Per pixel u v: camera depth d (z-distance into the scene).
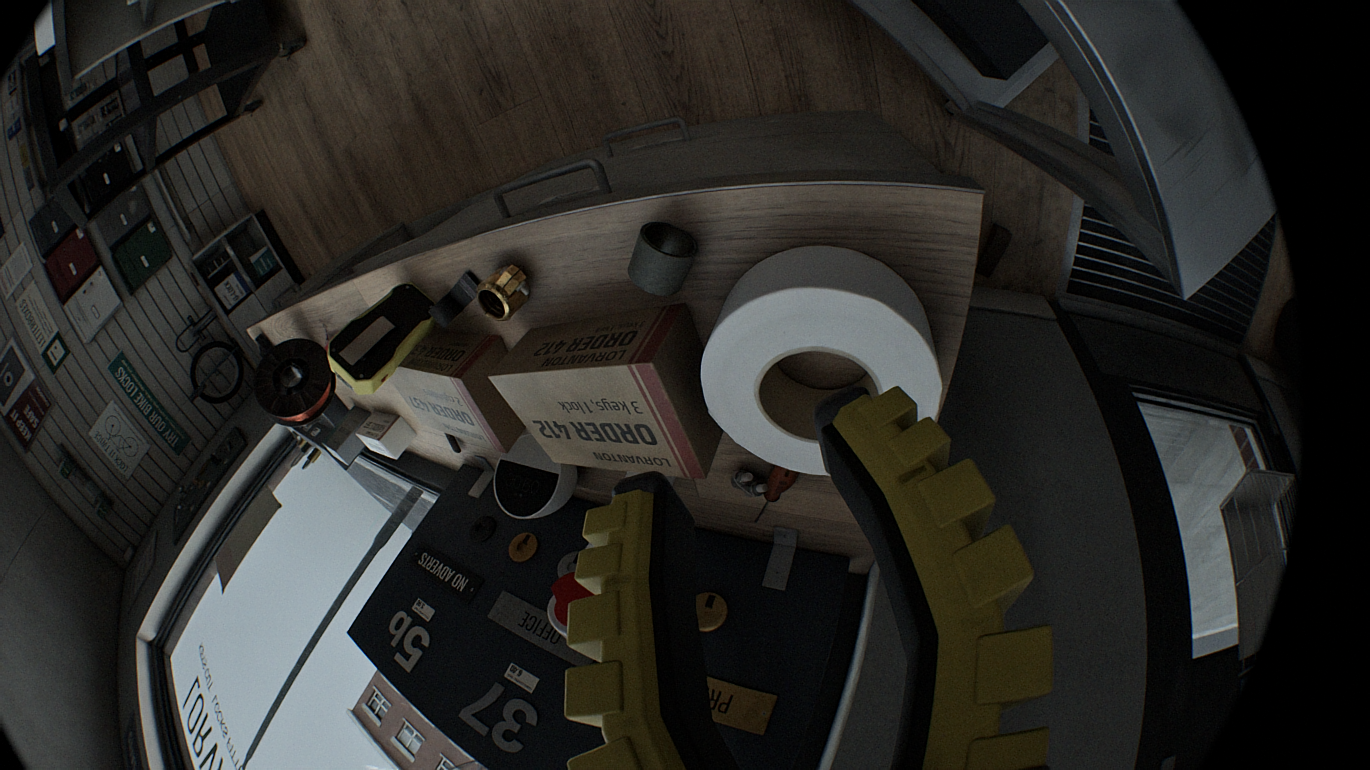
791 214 0.202
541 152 0.891
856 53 0.442
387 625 0.545
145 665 0.544
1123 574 0.172
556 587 0.321
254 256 1.725
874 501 0.056
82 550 0.705
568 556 0.554
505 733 0.382
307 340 0.740
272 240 1.802
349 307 0.542
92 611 0.538
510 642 0.481
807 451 0.261
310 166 1.253
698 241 0.244
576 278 0.313
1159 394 0.251
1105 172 0.102
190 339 1.583
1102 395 0.331
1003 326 0.529
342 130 1.045
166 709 0.454
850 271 0.181
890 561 0.050
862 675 0.297
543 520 0.624
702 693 0.060
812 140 0.324
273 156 1.292
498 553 0.601
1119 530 0.208
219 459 1.315
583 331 0.324
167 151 0.703
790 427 0.260
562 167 0.321
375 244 1.085
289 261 1.941
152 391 1.357
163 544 1.039
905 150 0.245
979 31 0.192
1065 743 0.106
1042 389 0.409
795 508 0.406
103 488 0.997
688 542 0.087
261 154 1.314
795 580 0.430
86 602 0.526
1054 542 0.269
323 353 0.749
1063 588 0.227
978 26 0.187
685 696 0.053
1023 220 0.459
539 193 0.465
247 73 0.704
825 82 0.515
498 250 0.326
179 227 1.331
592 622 0.066
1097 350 0.390
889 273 0.186
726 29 0.516
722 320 0.221
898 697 0.262
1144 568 0.149
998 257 0.535
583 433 0.342
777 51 0.511
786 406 0.269
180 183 1.253
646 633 0.061
